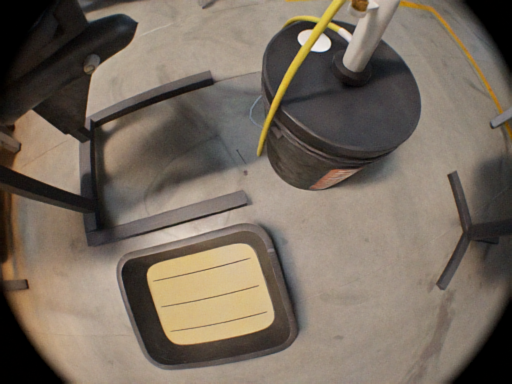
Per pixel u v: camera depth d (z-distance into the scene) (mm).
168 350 547
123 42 270
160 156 720
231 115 751
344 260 653
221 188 698
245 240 644
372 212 685
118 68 808
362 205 690
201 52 815
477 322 574
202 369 572
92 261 640
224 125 743
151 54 820
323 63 369
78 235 658
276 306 602
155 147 727
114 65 814
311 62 369
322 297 630
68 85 313
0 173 258
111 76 800
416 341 581
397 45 854
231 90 773
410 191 700
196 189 697
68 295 606
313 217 682
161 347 544
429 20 938
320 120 343
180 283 630
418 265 645
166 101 765
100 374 538
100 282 625
